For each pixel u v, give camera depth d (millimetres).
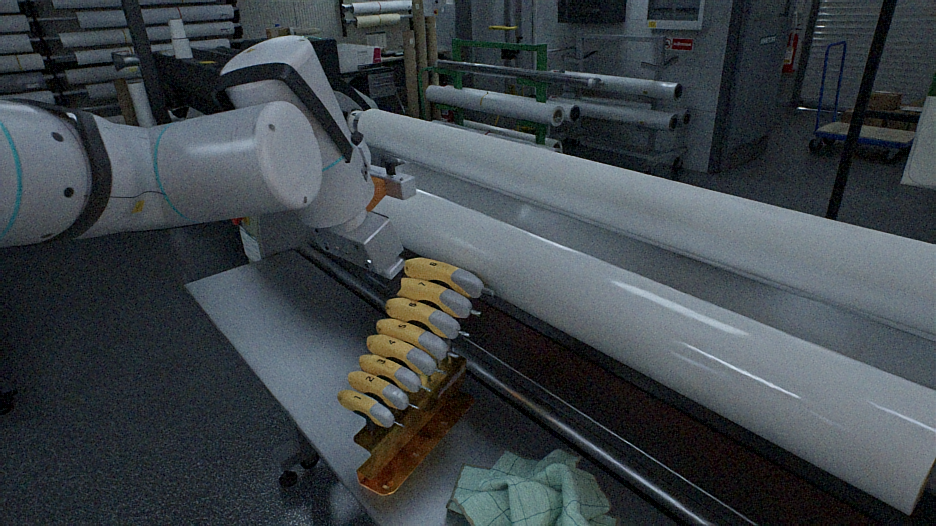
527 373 1089
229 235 4131
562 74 3506
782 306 888
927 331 669
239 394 2475
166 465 2111
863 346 786
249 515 1893
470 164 1220
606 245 1120
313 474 2047
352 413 1014
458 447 929
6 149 355
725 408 635
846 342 796
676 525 777
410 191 706
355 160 625
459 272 901
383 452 844
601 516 792
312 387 1085
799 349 600
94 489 2020
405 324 890
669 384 694
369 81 6611
